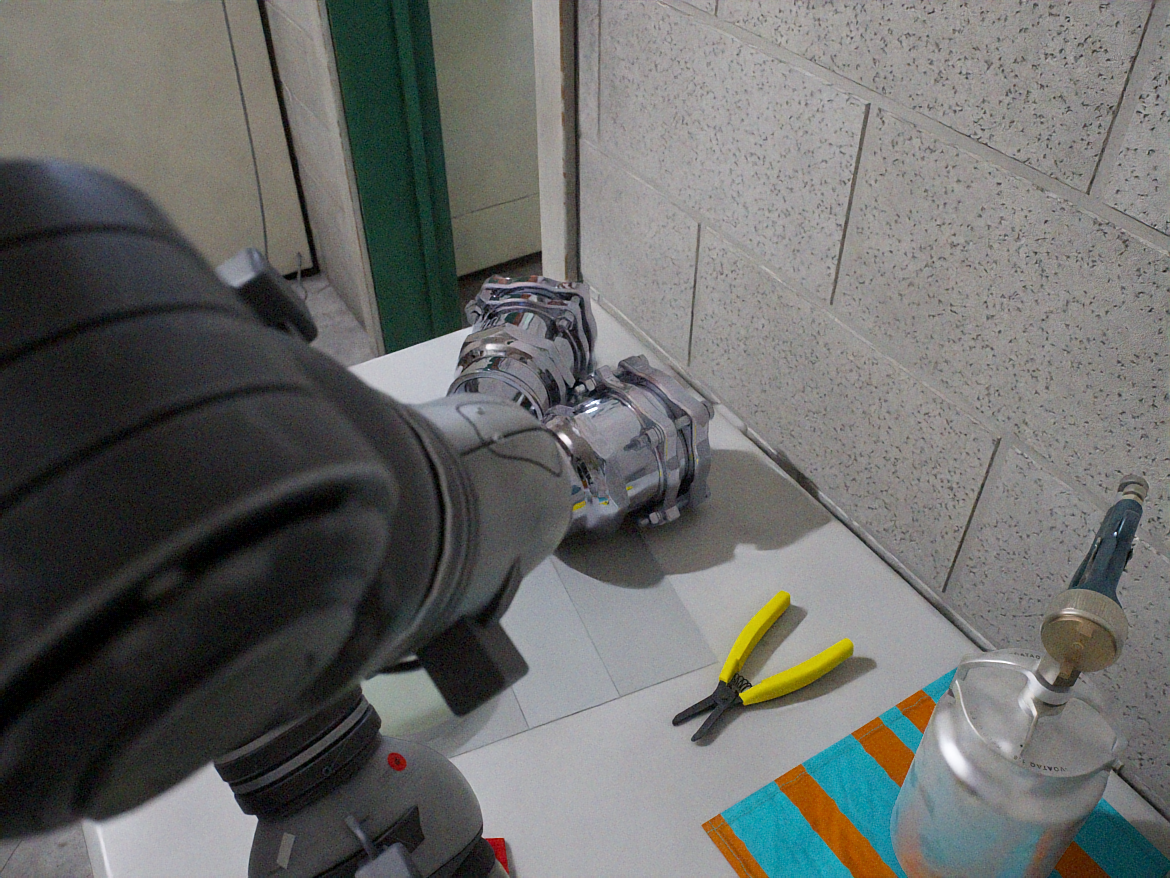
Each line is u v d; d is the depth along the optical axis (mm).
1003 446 777
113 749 92
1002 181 686
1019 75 645
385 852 309
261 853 352
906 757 665
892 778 653
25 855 1480
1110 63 588
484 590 221
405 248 2257
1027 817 503
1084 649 443
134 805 106
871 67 754
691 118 979
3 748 84
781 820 631
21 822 94
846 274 863
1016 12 630
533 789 649
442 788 371
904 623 752
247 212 2505
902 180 767
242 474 92
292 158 2558
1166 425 641
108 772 92
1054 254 670
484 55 2333
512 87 2423
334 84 1952
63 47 2067
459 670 218
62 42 2060
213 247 2510
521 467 223
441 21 2227
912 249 784
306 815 347
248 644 96
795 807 638
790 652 732
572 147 1200
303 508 100
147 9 2112
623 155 1117
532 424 236
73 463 86
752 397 1064
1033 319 705
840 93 791
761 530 826
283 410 101
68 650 84
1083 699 492
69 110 2144
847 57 772
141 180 2316
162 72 2203
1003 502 795
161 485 87
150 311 99
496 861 378
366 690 685
